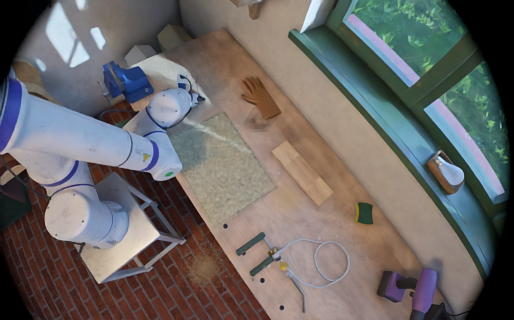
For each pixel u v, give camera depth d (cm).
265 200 91.5
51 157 57.4
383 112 73.3
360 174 96.1
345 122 87.5
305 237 88.5
